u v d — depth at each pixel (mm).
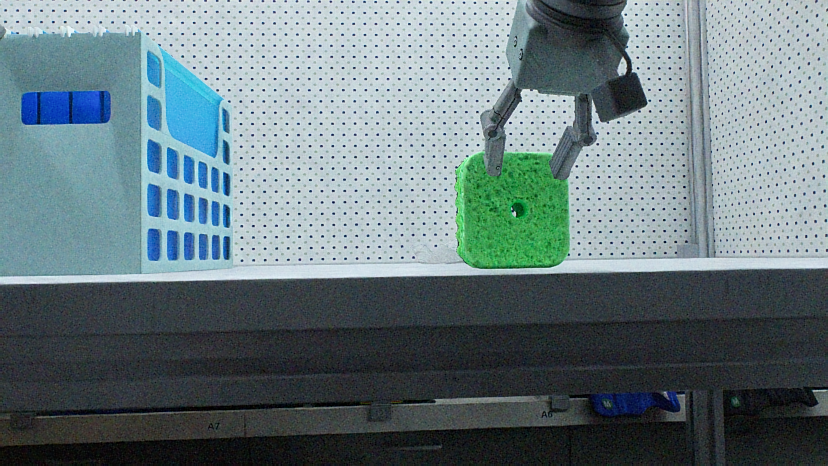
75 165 625
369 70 1186
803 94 935
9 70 629
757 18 1043
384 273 483
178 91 748
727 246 1141
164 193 680
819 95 902
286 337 411
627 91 398
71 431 1427
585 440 1561
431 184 1185
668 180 1214
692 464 1167
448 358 428
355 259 1170
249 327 400
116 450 1485
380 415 1470
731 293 421
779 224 995
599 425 1565
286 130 1172
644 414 1518
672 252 1209
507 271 477
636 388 424
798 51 944
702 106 1199
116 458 1484
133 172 624
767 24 1017
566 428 1559
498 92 1200
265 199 1164
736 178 1110
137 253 621
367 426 1472
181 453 1495
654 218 1209
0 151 626
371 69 1186
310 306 403
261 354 409
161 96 676
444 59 1196
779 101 990
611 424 1567
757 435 1591
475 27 1202
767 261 708
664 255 1208
